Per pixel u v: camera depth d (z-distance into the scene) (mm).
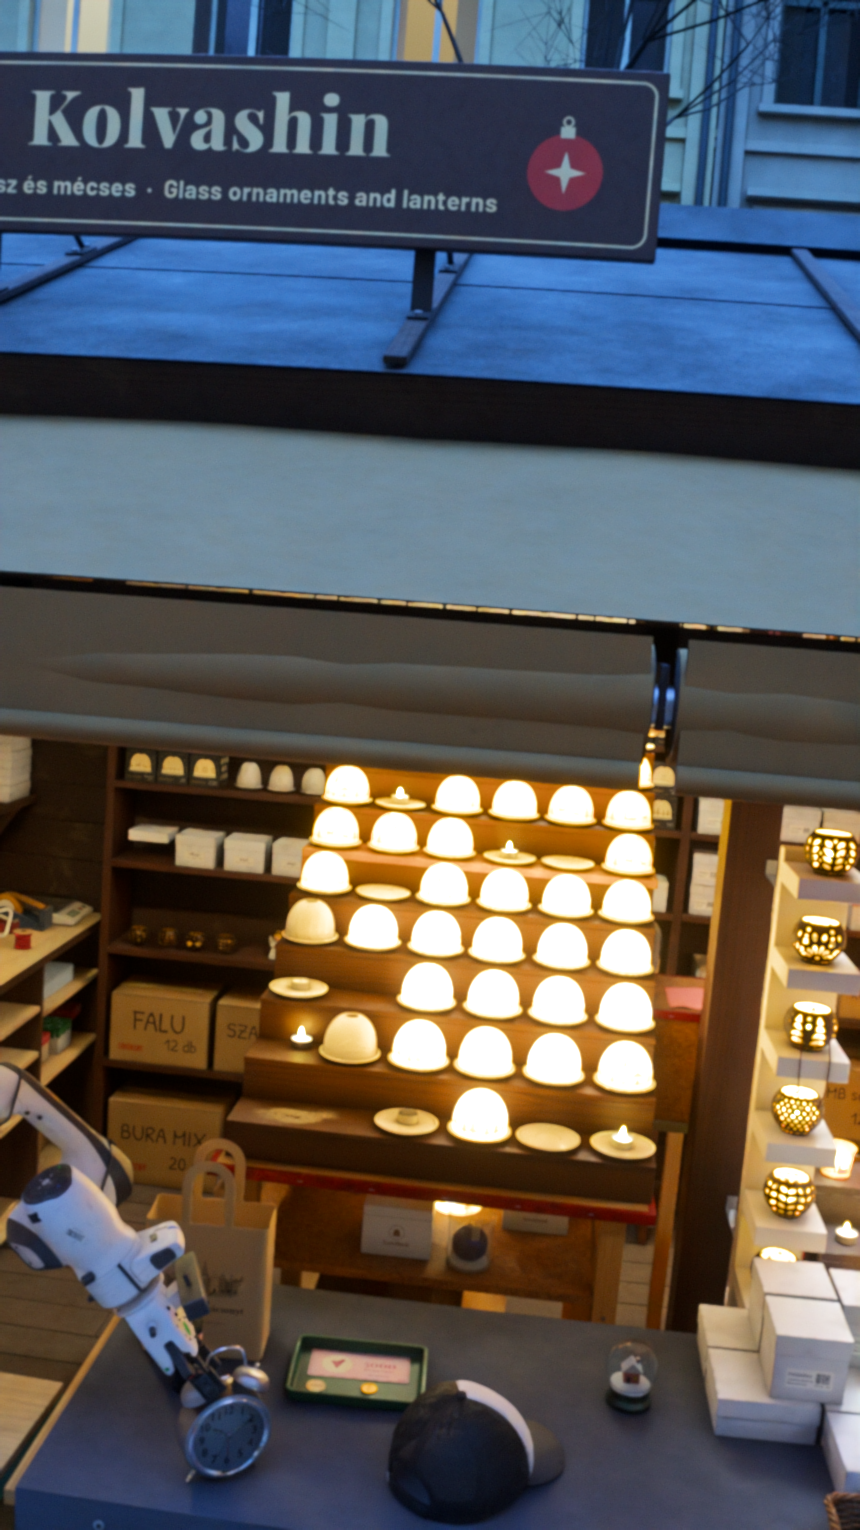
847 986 2133
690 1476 1791
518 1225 2584
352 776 3023
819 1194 2388
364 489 1665
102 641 1210
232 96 2114
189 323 2144
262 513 1524
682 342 2140
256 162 2122
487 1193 2317
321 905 2720
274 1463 1755
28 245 2786
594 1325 2176
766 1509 1729
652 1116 2420
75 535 1397
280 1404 1890
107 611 1207
